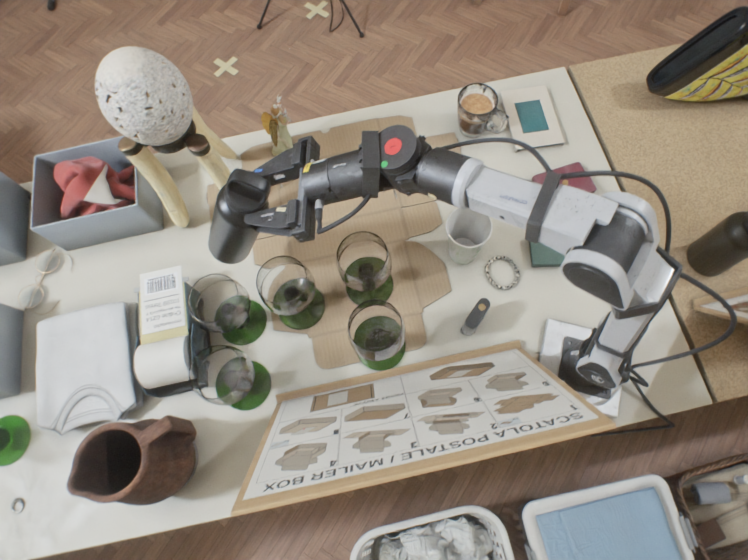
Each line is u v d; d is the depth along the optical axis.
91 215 0.884
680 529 1.197
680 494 1.269
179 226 0.962
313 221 0.622
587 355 0.694
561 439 0.538
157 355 0.791
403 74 2.029
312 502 1.485
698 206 0.940
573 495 1.237
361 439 0.636
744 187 0.949
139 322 0.840
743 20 0.824
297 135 1.041
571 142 1.004
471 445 0.560
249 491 0.564
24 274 0.966
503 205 0.512
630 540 1.191
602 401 0.815
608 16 2.083
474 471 1.492
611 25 2.065
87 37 2.203
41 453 0.844
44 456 0.842
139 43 2.171
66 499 0.816
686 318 0.867
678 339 0.855
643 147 0.991
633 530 1.198
